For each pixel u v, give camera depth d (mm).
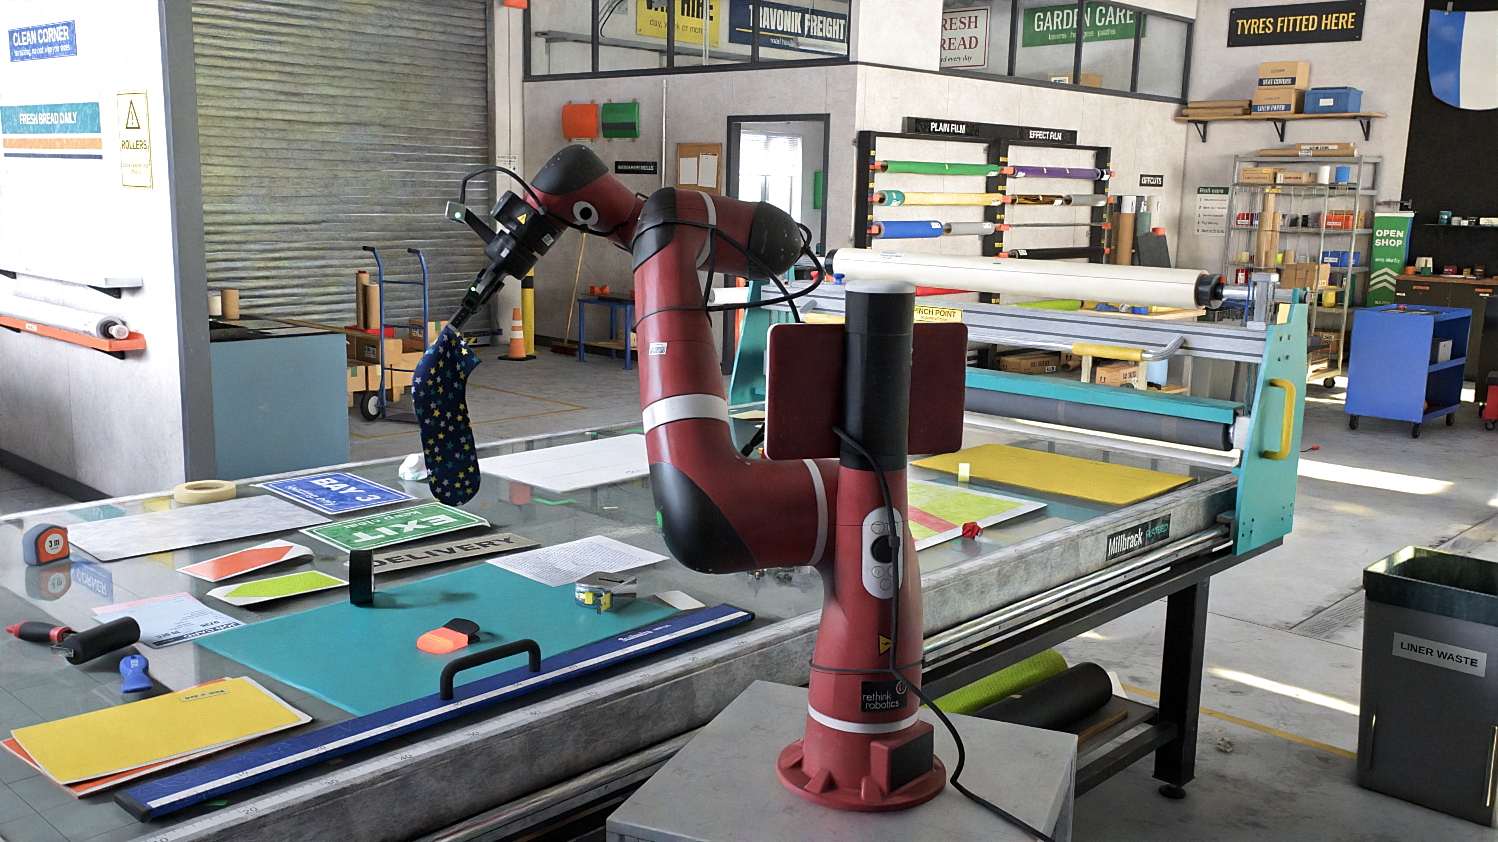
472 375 10880
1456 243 12284
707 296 1657
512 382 10560
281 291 11150
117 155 5743
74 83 5964
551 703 1829
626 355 11426
